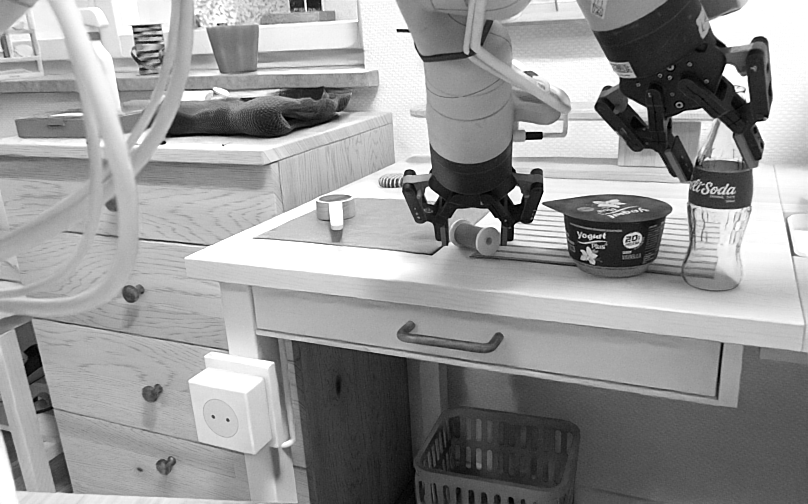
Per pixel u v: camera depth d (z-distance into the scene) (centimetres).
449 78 52.9
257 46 148.5
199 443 126.0
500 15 47.2
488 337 70.1
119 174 24.1
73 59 22.4
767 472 127.9
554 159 116.1
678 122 102.5
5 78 176.3
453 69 52.2
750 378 123.9
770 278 64.2
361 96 137.6
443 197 68.6
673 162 59.9
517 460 135.0
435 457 130.2
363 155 125.2
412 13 49.2
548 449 145.4
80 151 112.2
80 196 30.8
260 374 82.0
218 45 144.8
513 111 59.3
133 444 133.5
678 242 75.3
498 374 144.7
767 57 51.2
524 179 66.7
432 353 73.4
